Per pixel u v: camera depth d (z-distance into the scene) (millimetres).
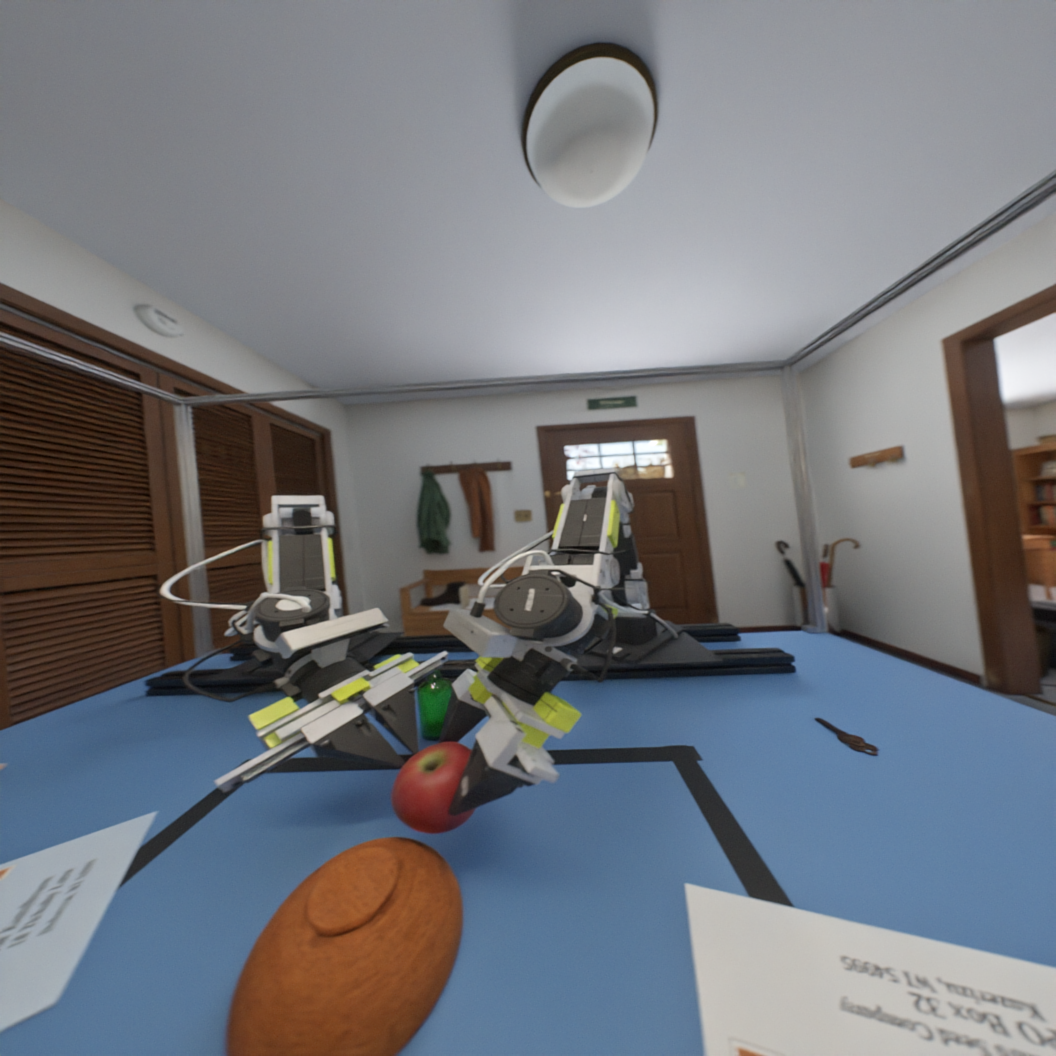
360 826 293
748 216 1062
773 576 2235
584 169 813
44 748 434
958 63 722
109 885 250
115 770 383
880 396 1725
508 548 2322
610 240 1126
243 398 761
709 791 311
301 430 1950
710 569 2240
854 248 1211
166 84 694
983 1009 167
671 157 880
